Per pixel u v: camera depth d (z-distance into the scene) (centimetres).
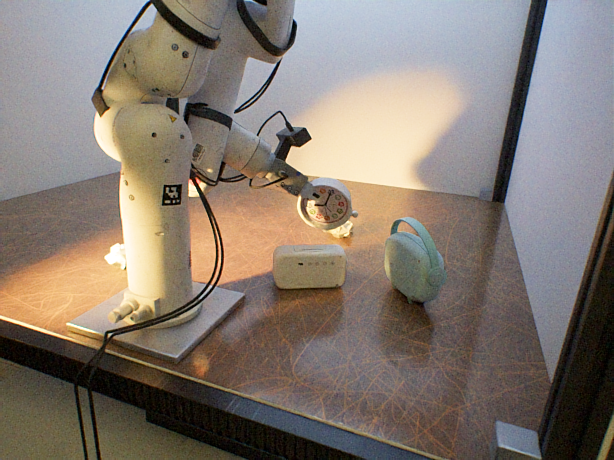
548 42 108.6
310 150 166.3
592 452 39.2
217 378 55.2
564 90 79.9
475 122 142.7
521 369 59.8
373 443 46.9
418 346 63.8
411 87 146.6
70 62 134.3
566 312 55.7
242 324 67.2
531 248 85.4
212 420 52.3
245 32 69.0
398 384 55.7
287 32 69.2
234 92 74.5
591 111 59.9
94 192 133.0
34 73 124.0
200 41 55.6
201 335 62.2
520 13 129.6
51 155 133.3
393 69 147.0
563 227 64.2
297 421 49.4
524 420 50.8
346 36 149.3
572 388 38.1
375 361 60.0
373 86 151.0
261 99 167.4
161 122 54.9
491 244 105.8
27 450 106.0
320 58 154.7
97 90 63.0
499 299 79.0
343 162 163.0
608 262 34.2
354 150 160.1
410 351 62.6
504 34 132.6
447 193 152.1
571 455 40.9
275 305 73.2
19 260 85.2
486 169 145.7
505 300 78.7
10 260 85.1
